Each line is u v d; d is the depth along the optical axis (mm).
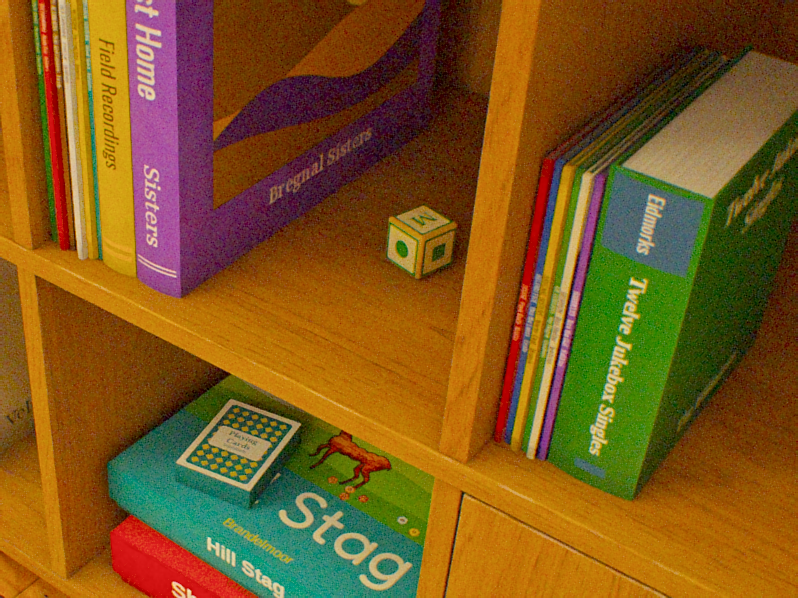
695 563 655
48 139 841
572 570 698
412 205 930
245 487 999
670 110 659
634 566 667
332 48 859
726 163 604
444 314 826
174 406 1119
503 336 678
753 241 675
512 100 577
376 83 925
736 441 729
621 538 670
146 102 762
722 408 752
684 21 709
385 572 957
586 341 656
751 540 667
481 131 1019
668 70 695
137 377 1054
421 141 1006
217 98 779
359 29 876
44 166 858
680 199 579
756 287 734
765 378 774
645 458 675
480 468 712
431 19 952
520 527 708
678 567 653
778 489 697
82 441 1029
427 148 997
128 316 847
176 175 781
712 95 661
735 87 669
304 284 852
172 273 829
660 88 678
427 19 947
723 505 688
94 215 855
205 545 1011
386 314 826
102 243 864
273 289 848
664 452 710
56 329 942
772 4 846
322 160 910
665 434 692
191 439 1074
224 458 1025
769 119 641
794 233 904
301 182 900
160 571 1041
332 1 835
